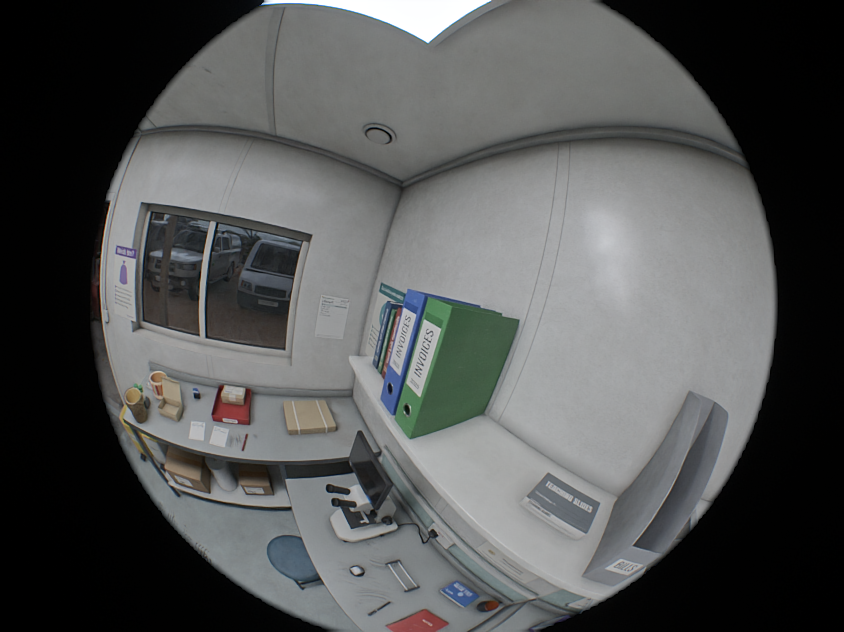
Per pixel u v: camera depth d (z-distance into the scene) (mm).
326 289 1257
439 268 900
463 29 184
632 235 336
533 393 496
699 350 172
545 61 216
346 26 155
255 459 590
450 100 492
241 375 979
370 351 1327
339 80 401
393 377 497
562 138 469
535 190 572
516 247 614
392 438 989
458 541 480
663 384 235
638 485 154
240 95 300
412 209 1194
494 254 680
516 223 623
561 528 169
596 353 388
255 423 811
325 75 362
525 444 459
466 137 693
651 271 297
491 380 555
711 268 154
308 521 492
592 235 425
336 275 1275
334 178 1086
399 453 919
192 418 492
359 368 671
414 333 457
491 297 666
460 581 321
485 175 758
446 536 525
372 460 509
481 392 540
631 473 215
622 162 331
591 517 159
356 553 412
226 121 440
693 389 163
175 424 350
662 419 210
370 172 1198
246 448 614
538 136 531
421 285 985
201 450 383
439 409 442
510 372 565
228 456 488
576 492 238
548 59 205
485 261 707
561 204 499
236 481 639
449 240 876
